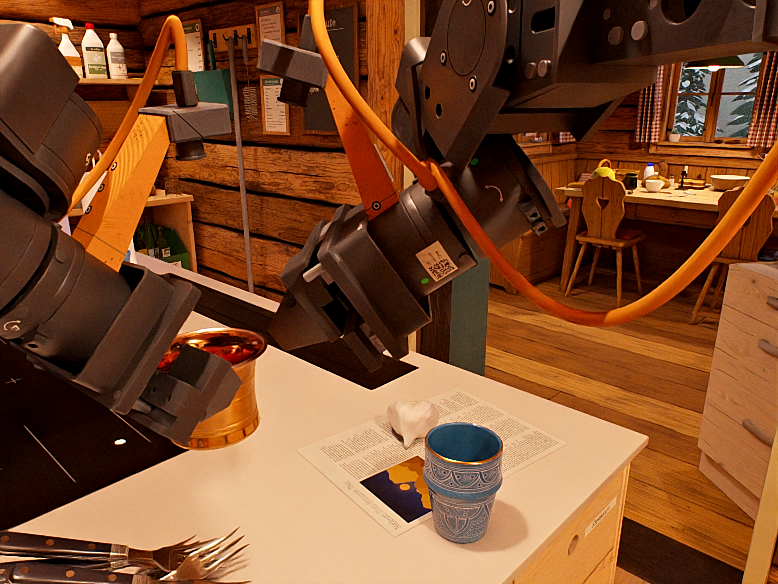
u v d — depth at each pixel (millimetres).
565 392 2909
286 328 337
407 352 310
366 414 879
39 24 2804
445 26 265
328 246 292
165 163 3294
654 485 2202
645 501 2114
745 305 1975
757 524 1504
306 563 595
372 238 319
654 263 4834
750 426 1953
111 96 3101
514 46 238
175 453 784
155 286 294
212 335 402
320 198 2437
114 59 2950
